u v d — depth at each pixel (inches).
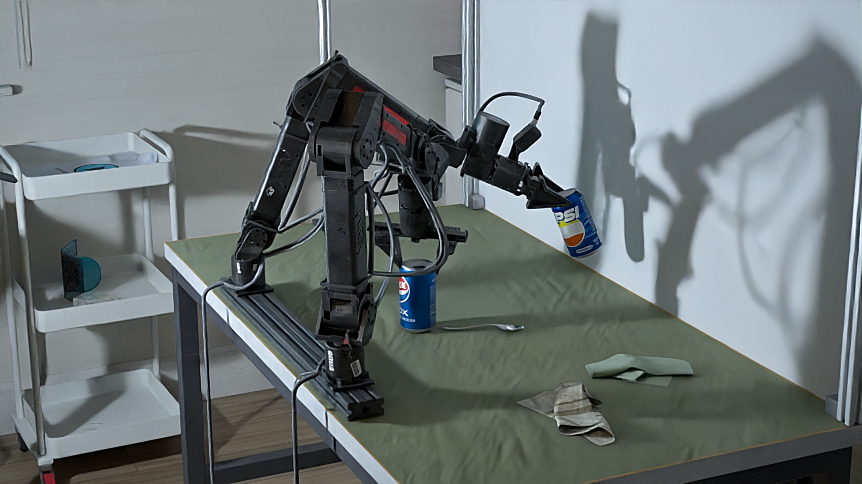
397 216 132.31
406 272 95.52
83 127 154.22
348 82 105.90
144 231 159.84
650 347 102.56
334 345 92.80
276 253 109.18
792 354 96.37
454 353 101.63
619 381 96.96
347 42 163.53
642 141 109.34
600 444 87.93
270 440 157.09
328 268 91.99
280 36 160.23
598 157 115.33
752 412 92.31
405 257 121.36
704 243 103.78
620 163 112.51
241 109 160.63
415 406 93.30
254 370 168.68
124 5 152.62
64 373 160.12
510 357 100.91
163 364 164.08
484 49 130.66
